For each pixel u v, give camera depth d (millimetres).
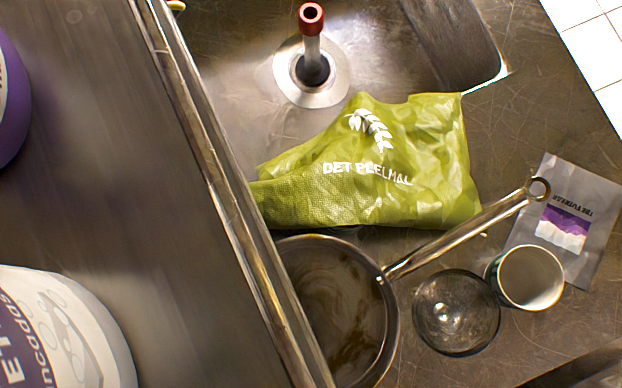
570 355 743
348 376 739
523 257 729
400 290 763
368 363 742
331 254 770
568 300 757
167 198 242
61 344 172
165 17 258
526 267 745
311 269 767
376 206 675
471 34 889
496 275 669
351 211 675
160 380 227
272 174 795
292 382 185
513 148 799
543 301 679
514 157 797
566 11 1789
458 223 721
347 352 745
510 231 776
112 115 249
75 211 241
